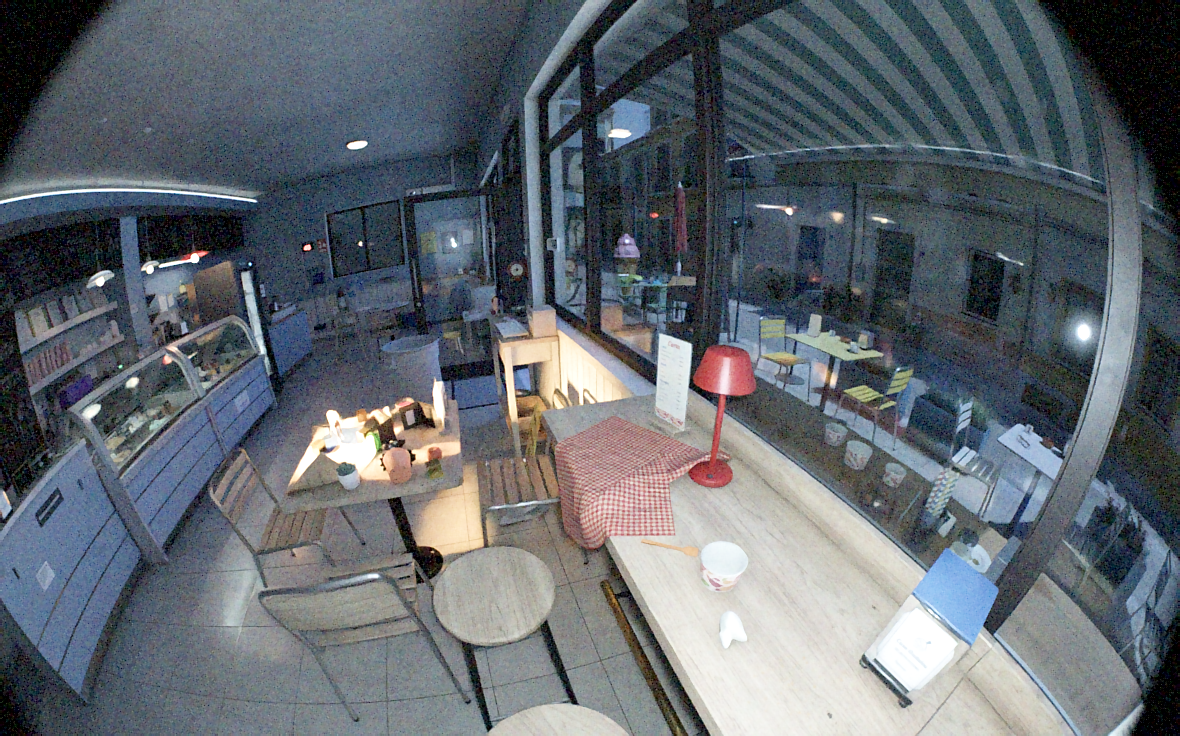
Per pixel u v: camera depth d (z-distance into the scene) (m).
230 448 2.777
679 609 0.493
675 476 0.755
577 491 0.774
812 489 0.613
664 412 0.964
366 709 1.132
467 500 2.395
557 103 1.938
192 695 0.889
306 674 1.213
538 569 0.948
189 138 1.802
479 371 4.394
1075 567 0.960
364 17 1.369
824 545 0.567
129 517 1.339
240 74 1.344
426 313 7.121
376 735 1.038
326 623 0.891
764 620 0.457
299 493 1.223
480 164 5.792
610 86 1.221
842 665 0.366
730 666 0.402
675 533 0.632
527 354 2.319
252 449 3.006
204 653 1.123
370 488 1.274
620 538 0.629
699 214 0.966
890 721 0.271
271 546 1.366
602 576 1.830
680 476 0.761
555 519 2.225
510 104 2.677
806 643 0.410
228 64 1.123
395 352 3.025
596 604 1.677
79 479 0.941
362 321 7.170
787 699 0.345
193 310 4.341
